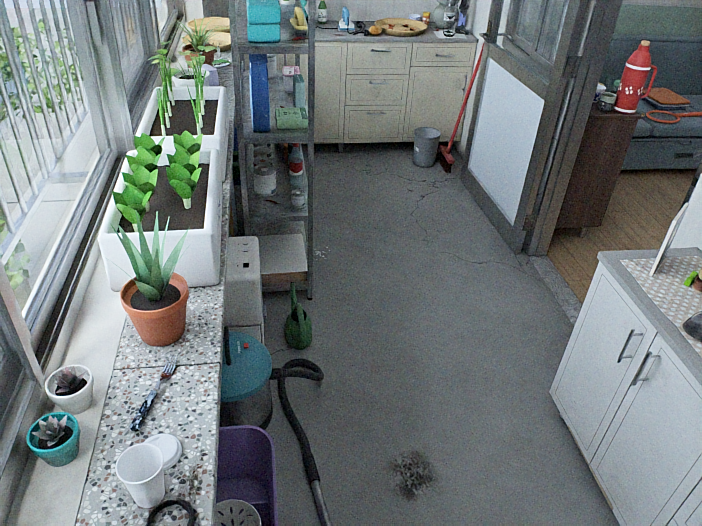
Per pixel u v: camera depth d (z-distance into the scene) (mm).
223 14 3866
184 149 1536
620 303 1780
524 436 2219
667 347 1570
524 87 2988
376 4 3971
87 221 1496
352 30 3763
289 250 2882
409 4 4002
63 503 920
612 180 3144
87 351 1198
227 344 1925
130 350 1206
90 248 1443
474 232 3402
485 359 2551
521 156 3084
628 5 4219
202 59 2134
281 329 2648
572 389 2095
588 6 2490
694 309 1641
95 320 1276
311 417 2249
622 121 2926
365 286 2936
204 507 929
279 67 3708
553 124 2762
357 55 3734
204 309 1324
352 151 4224
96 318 1281
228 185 1803
